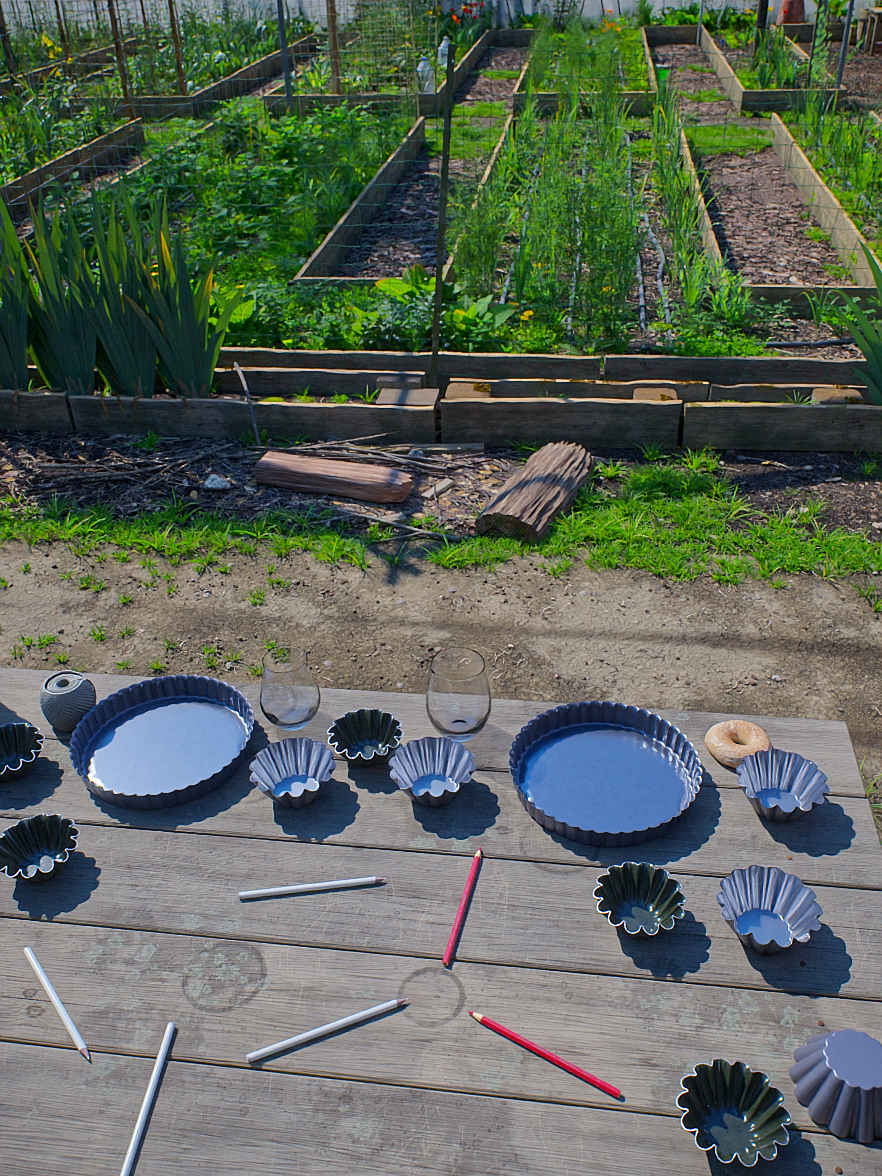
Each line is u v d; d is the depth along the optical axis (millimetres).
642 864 1224
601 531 3383
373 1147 996
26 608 3184
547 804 1358
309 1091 1045
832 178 6953
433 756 1410
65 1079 1063
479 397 3941
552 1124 1010
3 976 1168
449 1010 1116
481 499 3649
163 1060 1072
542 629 3017
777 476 3743
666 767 1408
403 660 2912
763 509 3545
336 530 3519
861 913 1204
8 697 1578
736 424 3861
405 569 3298
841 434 3840
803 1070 1027
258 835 1333
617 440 3936
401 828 1334
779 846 1290
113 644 3021
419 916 1219
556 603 3119
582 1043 1079
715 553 3290
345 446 3989
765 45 9950
